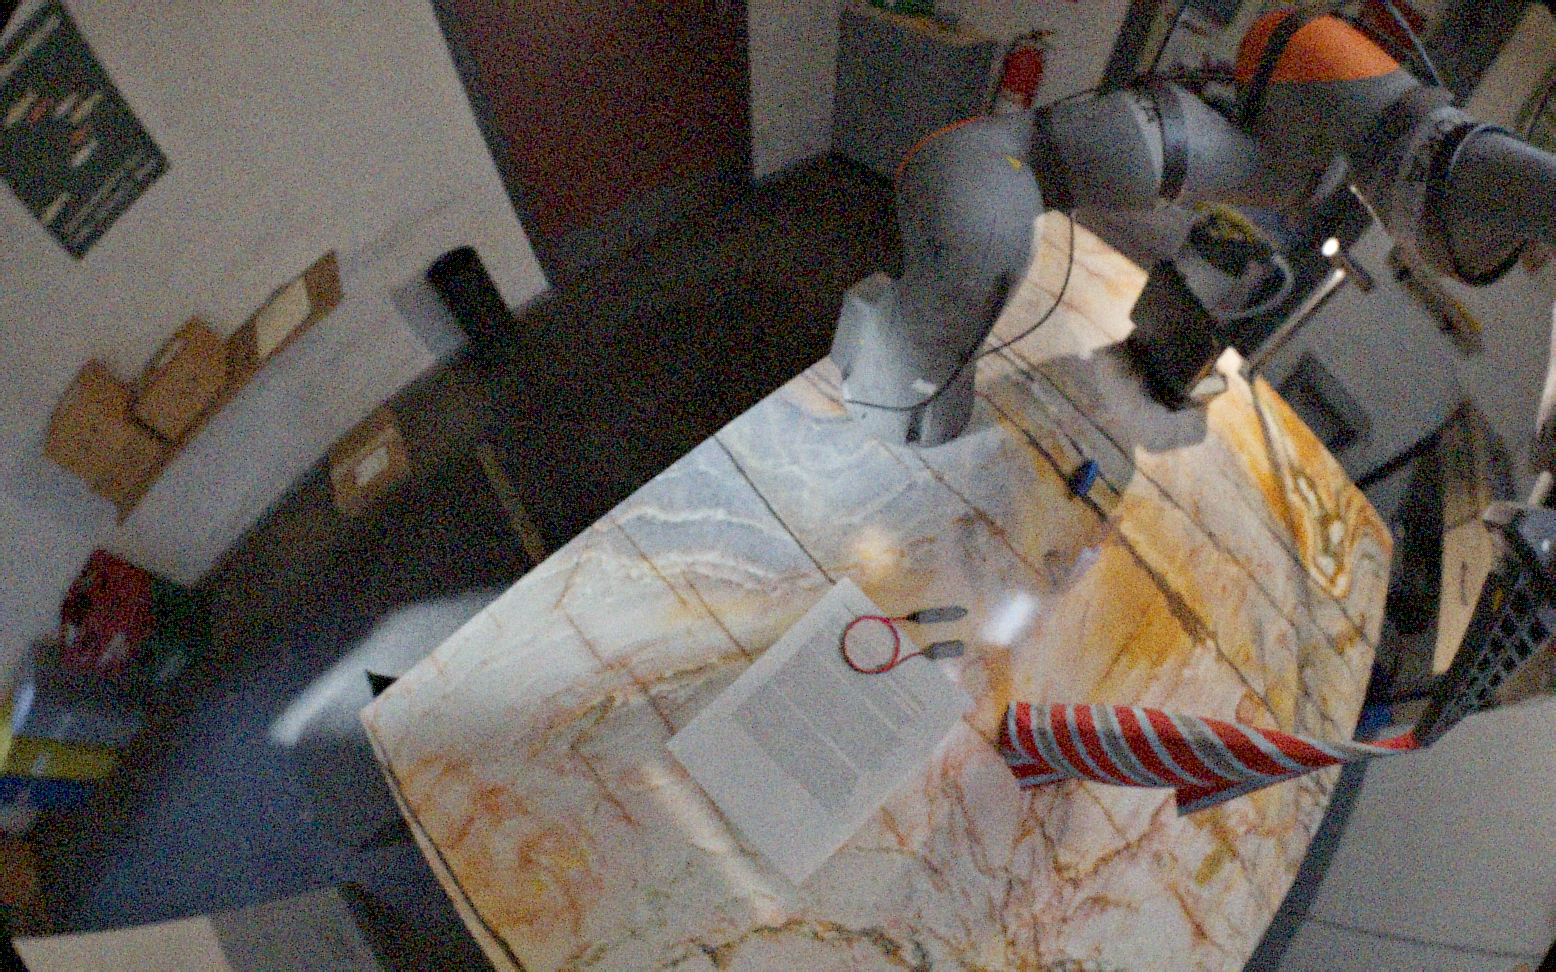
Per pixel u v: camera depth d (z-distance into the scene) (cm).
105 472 61.5
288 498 147.0
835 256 201.1
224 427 109.5
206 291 82.4
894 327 61.6
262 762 102.4
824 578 67.7
